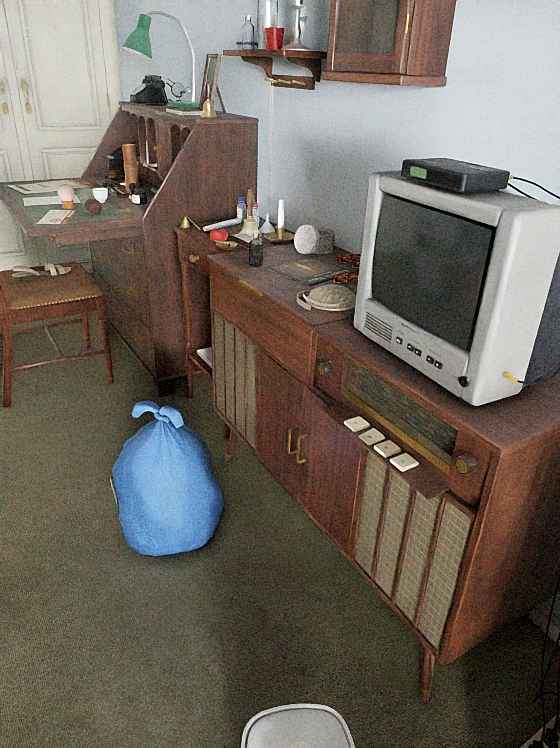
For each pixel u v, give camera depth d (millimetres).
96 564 1619
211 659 1373
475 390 954
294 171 2008
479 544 999
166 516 1529
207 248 1871
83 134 3395
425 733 1237
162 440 1576
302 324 1340
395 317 1107
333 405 1280
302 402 1422
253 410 1709
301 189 1996
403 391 1066
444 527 1069
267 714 1026
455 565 1066
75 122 3343
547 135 1176
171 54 2678
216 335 1830
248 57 1921
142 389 2487
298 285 1516
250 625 1460
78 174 3473
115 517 1787
